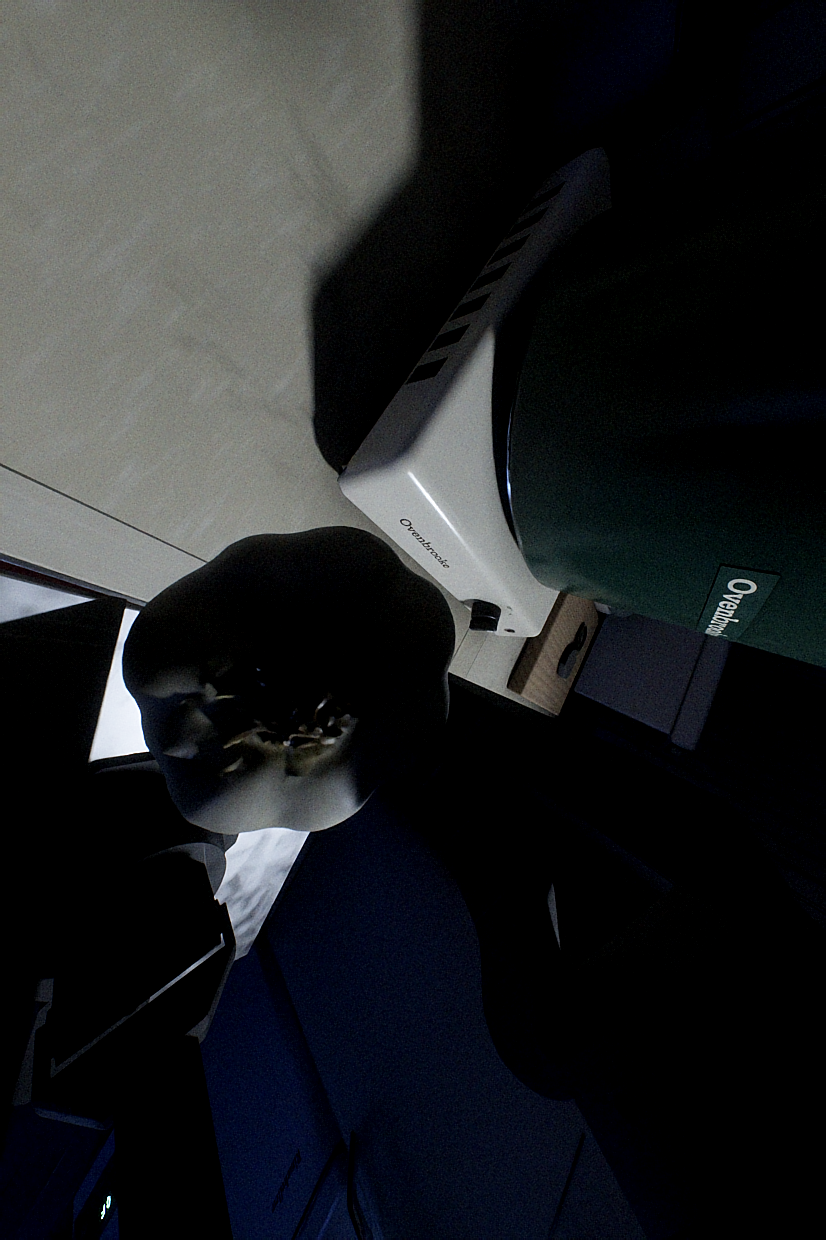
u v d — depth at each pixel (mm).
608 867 1246
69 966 220
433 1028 783
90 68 108
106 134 113
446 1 182
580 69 216
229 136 135
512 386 213
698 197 136
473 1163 658
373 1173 727
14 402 114
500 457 225
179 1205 169
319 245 169
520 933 51
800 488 122
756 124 289
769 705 1223
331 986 938
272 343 166
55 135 106
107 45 109
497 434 215
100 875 241
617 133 230
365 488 188
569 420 171
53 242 111
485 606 310
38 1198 1025
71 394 123
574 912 1062
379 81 169
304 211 161
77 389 124
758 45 259
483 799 65
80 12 104
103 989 213
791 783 1109
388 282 202
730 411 127
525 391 184
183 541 161
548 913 59
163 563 158
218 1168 180
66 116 107
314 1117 851
